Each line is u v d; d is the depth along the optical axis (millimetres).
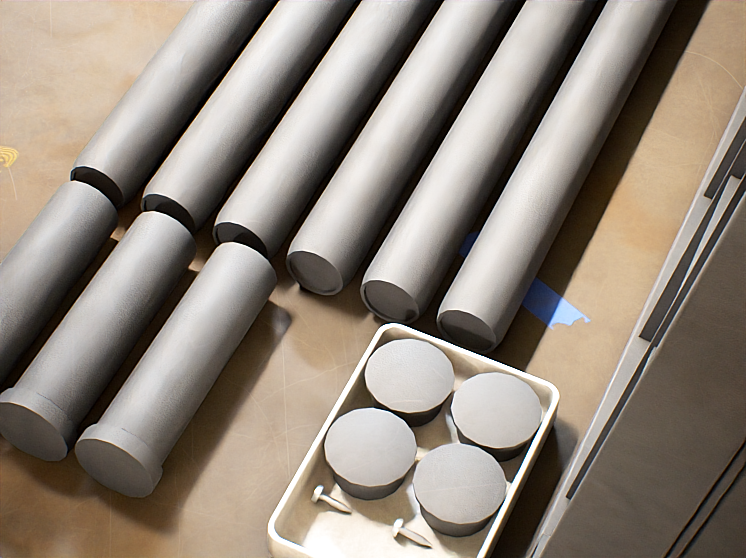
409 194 1088
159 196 1034
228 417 986
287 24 1116
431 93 1089
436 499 929
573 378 1011
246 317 995
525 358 1018
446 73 1100
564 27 1131
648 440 705
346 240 1019
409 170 1066
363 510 951
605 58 1109
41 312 991
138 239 1010
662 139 1123
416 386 971
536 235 1028
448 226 1029
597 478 739
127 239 1013
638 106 1140
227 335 982
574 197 1063
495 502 930
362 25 1119
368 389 971
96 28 1162
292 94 1116
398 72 1149
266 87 1088
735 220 597
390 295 1012
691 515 730
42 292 991
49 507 948
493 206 1085
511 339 1026
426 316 1033
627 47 1118
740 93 1150
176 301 1033
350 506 952
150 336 1017
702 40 1178
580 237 1073
